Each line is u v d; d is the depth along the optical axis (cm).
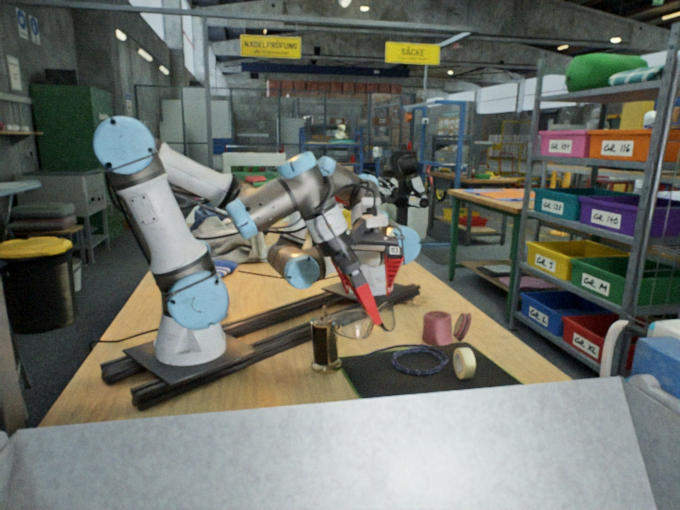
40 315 308.6
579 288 263.7
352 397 79.6
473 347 98.9
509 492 61.2
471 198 382.0
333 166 97.5
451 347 98.8
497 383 84.4
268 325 108.1
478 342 102.0
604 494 63.1
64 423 71.0
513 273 333.3
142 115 1071.0
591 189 309.9
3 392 65.9
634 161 224.5
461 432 62.6
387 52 495.8
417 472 60.1
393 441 60.8
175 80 1482.1
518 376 87.5
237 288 135.5
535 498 61.5
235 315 115.1
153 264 68.9
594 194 309.9
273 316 108.8
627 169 344.2
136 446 55.8
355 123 1105.4
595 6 2590.5
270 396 79.5
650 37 2670.4
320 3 2321.1
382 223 78.4
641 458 65.6
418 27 492.9
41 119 516.8
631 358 243.5
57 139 524.5
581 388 67.4
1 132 400.3
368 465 59.4
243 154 568.3
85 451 54.7
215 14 454.6
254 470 57.0
